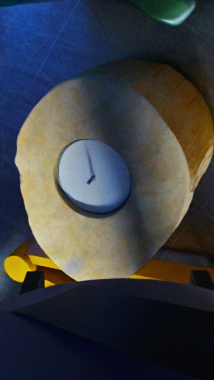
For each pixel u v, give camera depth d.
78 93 0.191
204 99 0.248
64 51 0.267
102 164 0.205
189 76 0.246
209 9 0.228
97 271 0.226
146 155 0.191
